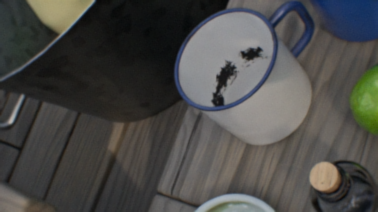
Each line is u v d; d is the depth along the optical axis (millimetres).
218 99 416
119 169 695
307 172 366
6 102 923
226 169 404
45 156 792
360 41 378
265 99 335
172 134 669
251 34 386
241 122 351
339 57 388
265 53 412
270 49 403
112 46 532
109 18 502
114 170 700
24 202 337
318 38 405
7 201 345
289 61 348
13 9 727
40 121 834
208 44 387
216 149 417
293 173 371
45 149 798
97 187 703
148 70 596
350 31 368
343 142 359
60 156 776
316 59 399
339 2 335
